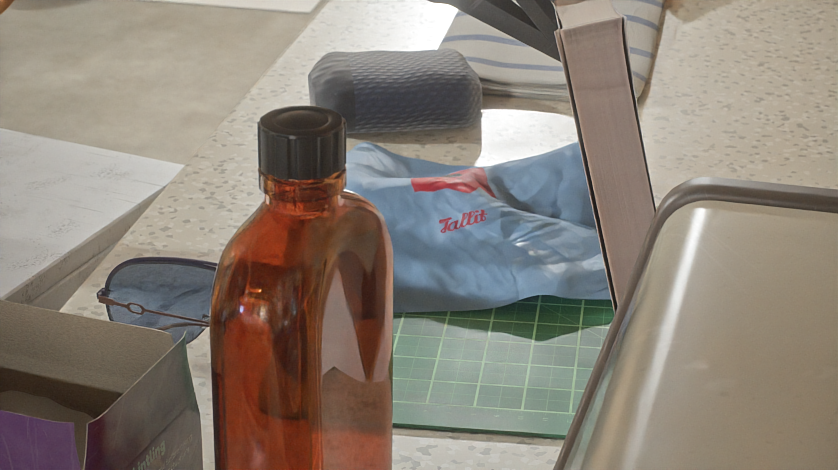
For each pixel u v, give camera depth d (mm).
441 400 1123
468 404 1119
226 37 4189
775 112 1516
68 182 1450
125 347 843
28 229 1379
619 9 1679
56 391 872
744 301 704
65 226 1384
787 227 759
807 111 1519
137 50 4117
